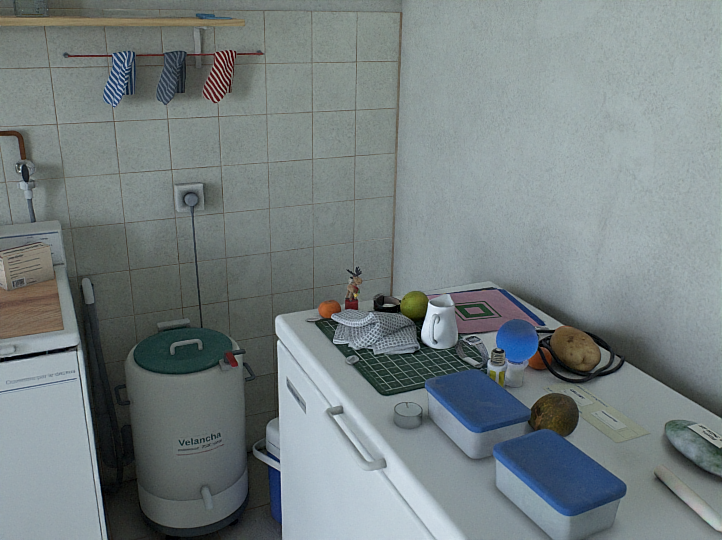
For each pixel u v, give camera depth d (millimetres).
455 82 2072
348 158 2393
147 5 1995
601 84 1548
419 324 1620
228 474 2135
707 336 1380
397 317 1538
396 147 2454
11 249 1790
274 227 2365
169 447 2027
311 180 2364
